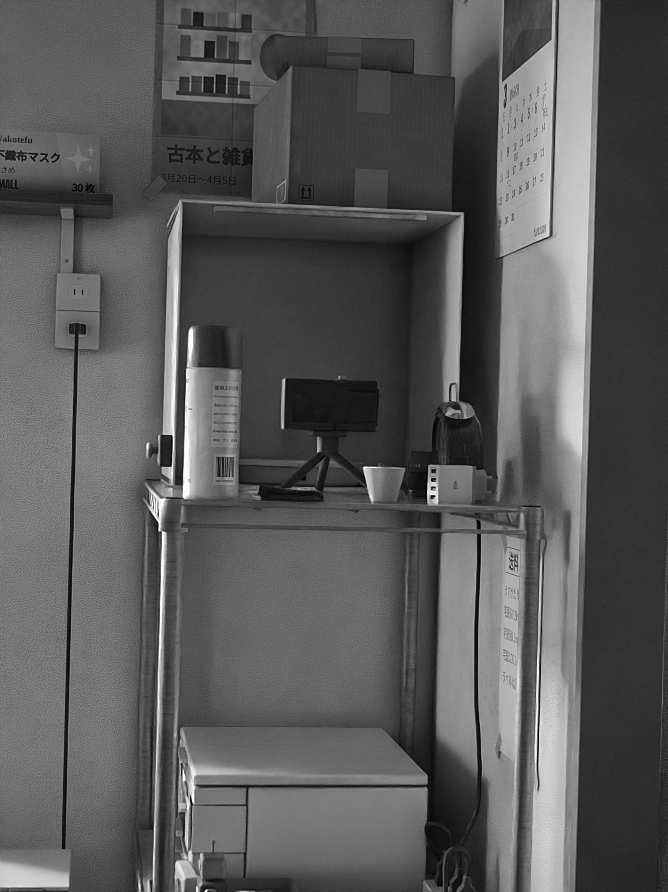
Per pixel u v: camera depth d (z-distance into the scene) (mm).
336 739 2657
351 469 2178
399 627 2826
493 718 2407
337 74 2413
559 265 2125
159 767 1979
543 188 2196
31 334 2740
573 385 2047
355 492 2389
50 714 2749
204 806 2353
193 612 2779
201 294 2753
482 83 2589
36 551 2744
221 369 2006
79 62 2747
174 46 2766
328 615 2809
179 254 2353
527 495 2251
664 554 1963
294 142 2401
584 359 1972
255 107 2706
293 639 2802
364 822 2384
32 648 2744
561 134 2132
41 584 2745
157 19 2762
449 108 2447
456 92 2780
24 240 2738
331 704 2811
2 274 2733
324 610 2808
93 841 2760
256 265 2765
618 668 1957
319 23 2800
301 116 2403
